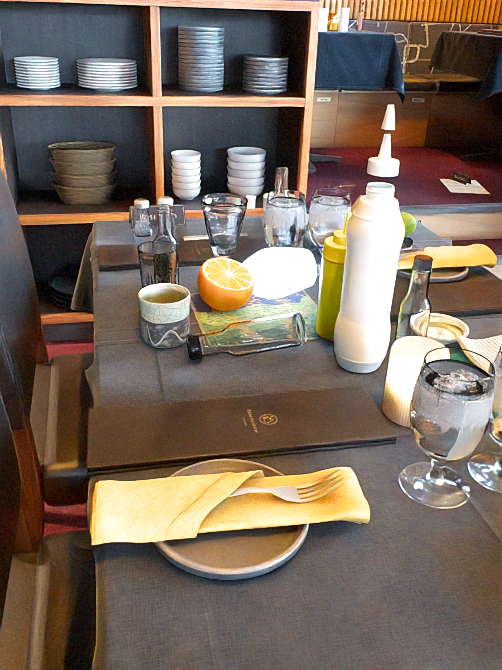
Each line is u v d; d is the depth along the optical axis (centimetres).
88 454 74.7
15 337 107.8
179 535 62.2
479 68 381.2
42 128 252.8
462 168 402.6
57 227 271.5
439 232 328.2
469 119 459.3
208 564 61.0
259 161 252.2
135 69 235.3
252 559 61.7
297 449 78.1
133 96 221.6
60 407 133.3
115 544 64.3
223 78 258.7
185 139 266.3
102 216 236.9
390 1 464.4
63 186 241.2
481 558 64.3
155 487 65.6
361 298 89.8
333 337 103.6
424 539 66.4
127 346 100.7
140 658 53.4
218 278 108.6
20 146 254.0
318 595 59.6
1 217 116.5
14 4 232.1
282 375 94.5
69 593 91.6
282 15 252.8
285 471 75.2
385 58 347.0
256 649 54.5
